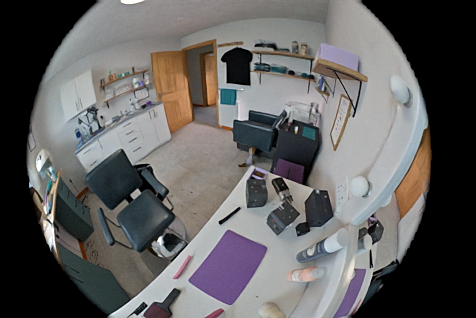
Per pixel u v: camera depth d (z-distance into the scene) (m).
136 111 1.725
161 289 0.206
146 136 2.065
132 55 1.413
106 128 1.330
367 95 0.241
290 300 0.171
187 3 0.645
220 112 2.681
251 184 0.487
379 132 0.180
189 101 3.078
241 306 0.183
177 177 1.777
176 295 0.195
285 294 0.198
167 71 2.161
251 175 0.641
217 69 2.198
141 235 0.643
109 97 1.359
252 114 2.236
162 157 2.168
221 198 1.498
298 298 0.168
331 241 0.177
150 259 0.814
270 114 2.067
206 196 1.522
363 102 0.282
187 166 1.969
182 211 1.339
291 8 0.655
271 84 1.866
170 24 1.153
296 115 1.391
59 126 0.583
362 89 0.277
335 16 0.270
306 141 0.966
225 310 0.170
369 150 0.234
